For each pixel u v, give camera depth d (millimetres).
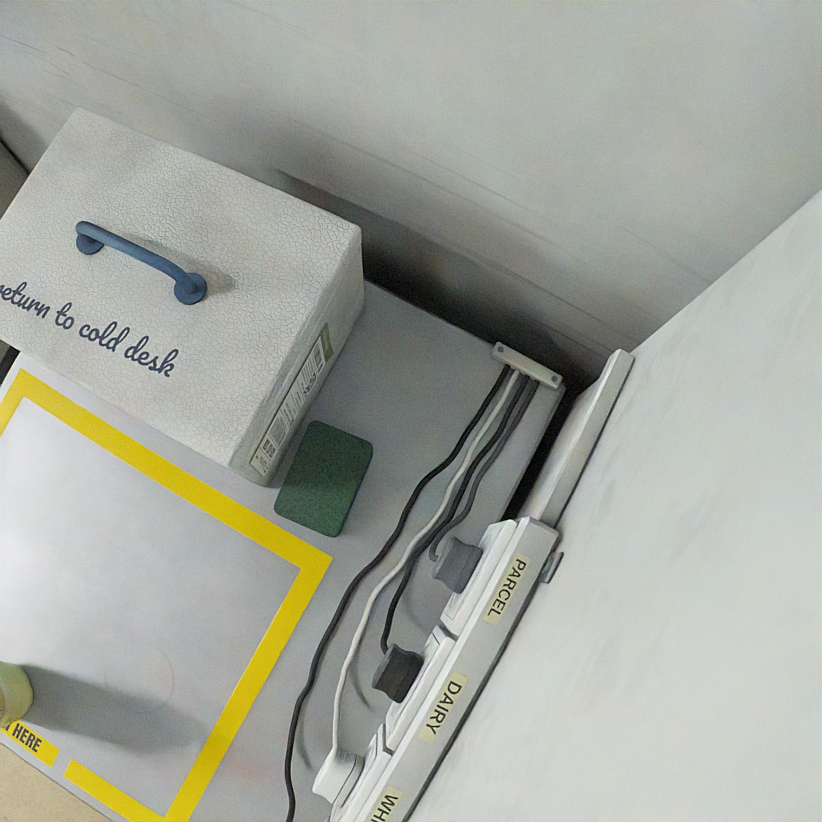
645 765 193
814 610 154
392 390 703
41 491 675
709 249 460
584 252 558
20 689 598
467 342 714
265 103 591
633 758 203
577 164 456
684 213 440
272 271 534
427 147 534
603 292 602
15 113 958
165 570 665
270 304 529
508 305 738
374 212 695
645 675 231
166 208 542
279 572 667
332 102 538
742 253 442
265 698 644
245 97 597
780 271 296
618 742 220
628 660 252
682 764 174
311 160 655
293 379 569
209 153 758
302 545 672
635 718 219
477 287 737
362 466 656
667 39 315
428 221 654
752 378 274
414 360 710
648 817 173
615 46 339
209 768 628
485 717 402
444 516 681
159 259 493
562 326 714
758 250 344
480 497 686
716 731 168
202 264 534
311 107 561
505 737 343
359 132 563
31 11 612
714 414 300
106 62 654
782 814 123
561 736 272
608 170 444
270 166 713
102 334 521
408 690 470
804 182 349
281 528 675
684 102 350
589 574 363
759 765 141
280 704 643
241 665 650
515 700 364
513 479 690
